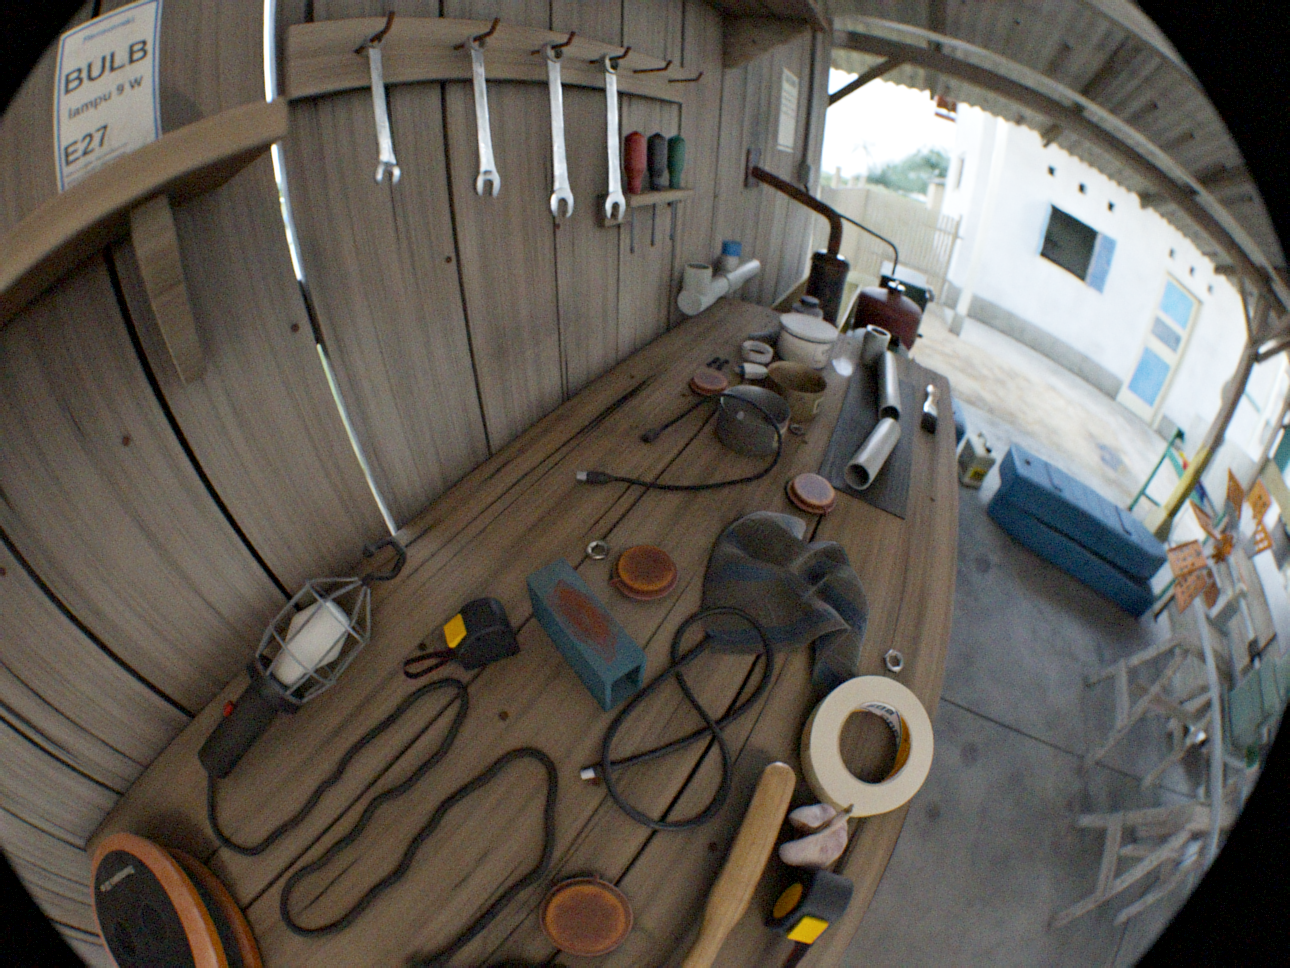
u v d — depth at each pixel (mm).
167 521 251
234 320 256
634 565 453
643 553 465
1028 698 1006
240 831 222
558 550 494
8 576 96
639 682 359
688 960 177
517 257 499
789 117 1033
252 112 96
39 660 120
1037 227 2833
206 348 243
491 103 350
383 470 463
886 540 499
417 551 486
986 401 2518
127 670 221
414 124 300
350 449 414
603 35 395
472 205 407
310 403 353
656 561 457
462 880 241
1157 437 2557
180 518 263
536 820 287
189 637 288
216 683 323
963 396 2531
